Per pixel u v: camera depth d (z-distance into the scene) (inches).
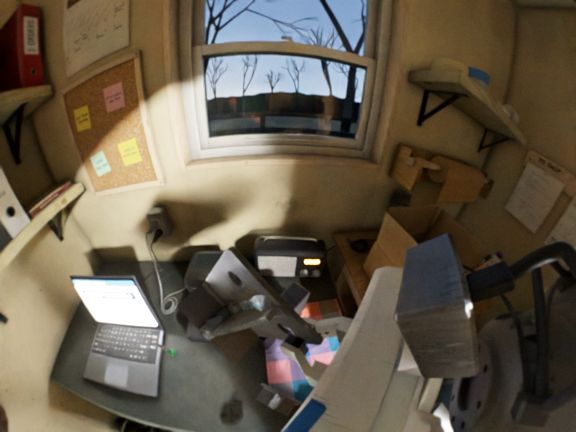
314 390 2.88
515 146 14.08
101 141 12.76
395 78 14.11
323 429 1.98
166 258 27.40
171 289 22.68
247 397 13.04
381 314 4.27
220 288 6.72
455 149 20.38
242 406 12.19
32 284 8.24
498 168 19.21
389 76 14.89
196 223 23.75
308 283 25.47
